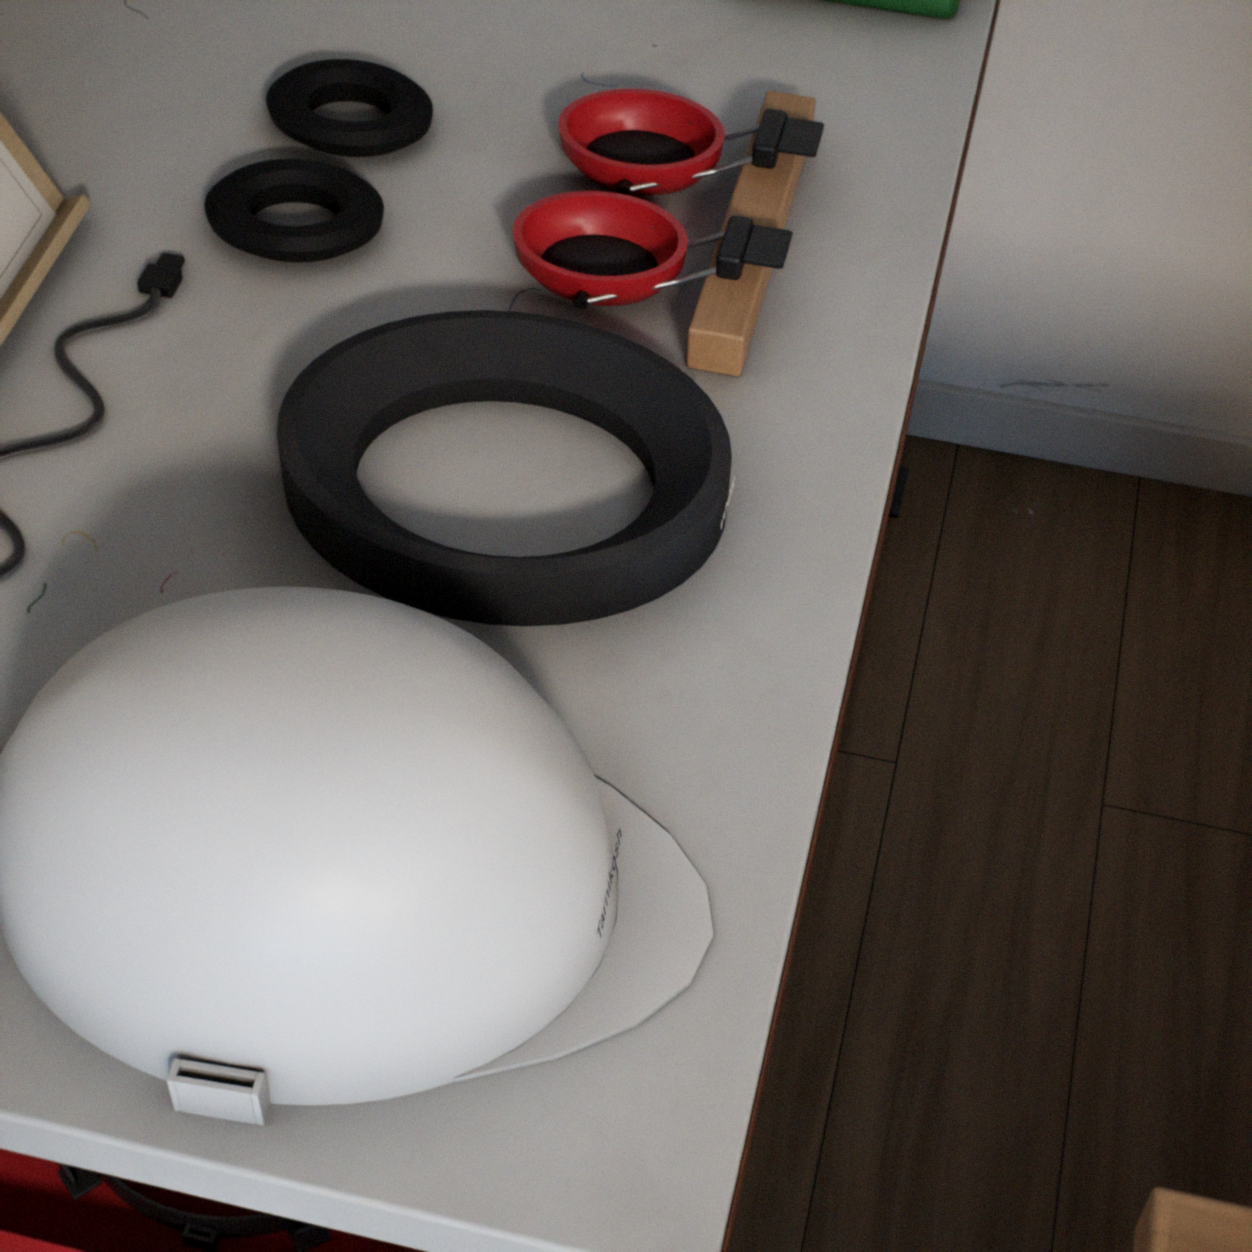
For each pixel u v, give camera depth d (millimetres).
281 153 1279
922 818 1965
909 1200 1720
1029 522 2210
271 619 877
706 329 1142
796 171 1245
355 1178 853
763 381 1158
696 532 1044
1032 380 2211
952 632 2111
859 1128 1761
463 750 847
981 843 1948
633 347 1118
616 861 950
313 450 1071
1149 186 2010
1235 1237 682
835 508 1097
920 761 2007
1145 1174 1739
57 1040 890
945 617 2124
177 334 1174
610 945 922
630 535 1043
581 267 1196
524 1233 839
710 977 916
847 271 1219
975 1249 1694
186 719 840
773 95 1279
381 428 1124
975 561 2174
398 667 863
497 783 851
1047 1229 1706
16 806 870
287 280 1205
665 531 1033
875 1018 1828
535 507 1094
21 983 907
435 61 1343
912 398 1160
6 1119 869
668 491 1070
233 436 1123
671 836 959
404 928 828
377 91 1300
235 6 1377
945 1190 1726
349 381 1109
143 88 1319
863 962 1864
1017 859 1937
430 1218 844
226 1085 851
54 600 1047
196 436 1122
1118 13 1889
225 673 853
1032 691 2065
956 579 2157
